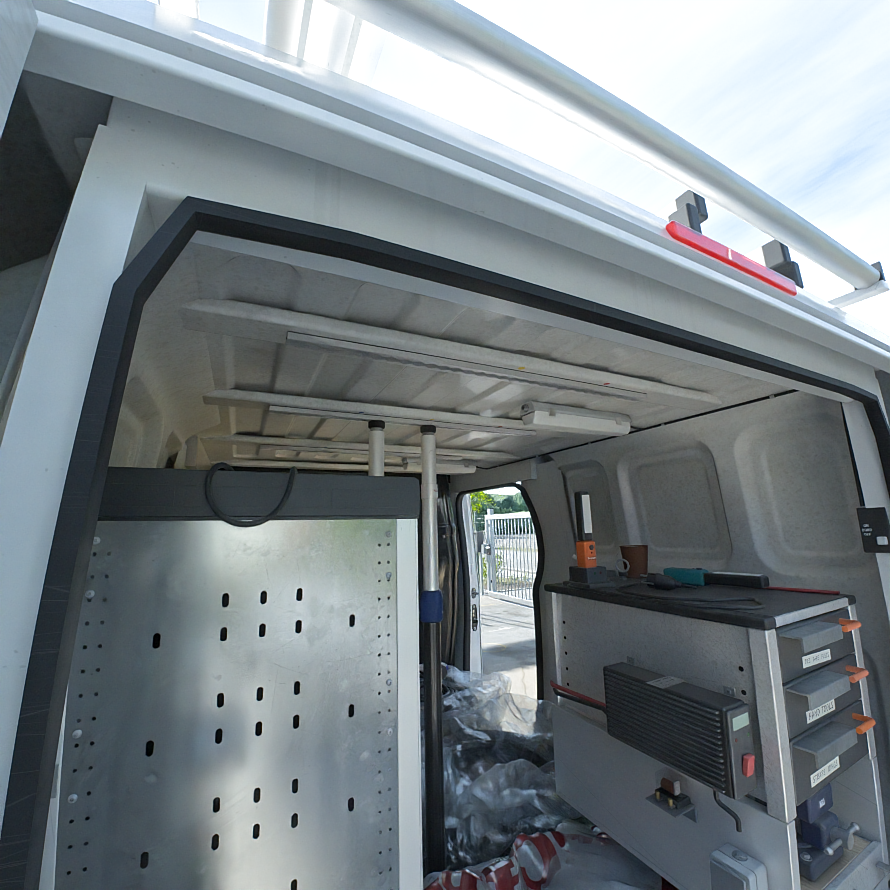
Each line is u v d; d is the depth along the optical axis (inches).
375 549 23.29
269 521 21.14
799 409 37.85
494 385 40.43
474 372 31.19
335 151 10.97
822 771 25.39
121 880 15.91
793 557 39.93
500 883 31.30
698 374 36.73
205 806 17.69
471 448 71.12
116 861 15.97
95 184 9.94
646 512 55.28
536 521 73.39
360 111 10.82
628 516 56.52
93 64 8.43
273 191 12.02
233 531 20.33
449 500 94.81
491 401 44.25
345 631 21.77
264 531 20.95
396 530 24.01
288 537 21.40
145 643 17.92
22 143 13.54
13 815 7.07
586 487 64.70
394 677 22.43
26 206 15.84
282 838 18.71
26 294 11.35
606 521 61.48
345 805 20.16
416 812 21.49
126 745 16.92
